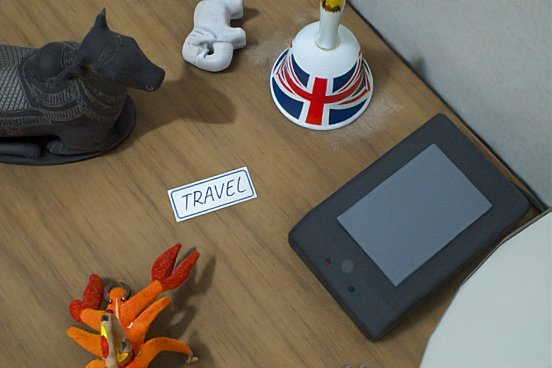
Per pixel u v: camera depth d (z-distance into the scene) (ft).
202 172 1.974
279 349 1.814
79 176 1.961
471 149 1.893
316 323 1.839
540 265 0.838
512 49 1.848
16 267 1.870
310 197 1.956
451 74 2.133
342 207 1.829
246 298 1.857
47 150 1.968
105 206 1.933
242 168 1.978
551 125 1.901
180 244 1.841
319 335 1.828
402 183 1.847
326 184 1.970
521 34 1.788
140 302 1.713
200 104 2.045
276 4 2.166
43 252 1.885
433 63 2.175
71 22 2.127
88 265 1.876
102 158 1.981
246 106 2.046
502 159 2.179
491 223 1.824
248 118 2.033
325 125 2.010
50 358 1.793
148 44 2.108
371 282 1.764
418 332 1.837
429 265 1.782
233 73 2.082
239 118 2.032
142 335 1.688
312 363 1.804
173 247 1.830
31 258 1.879
